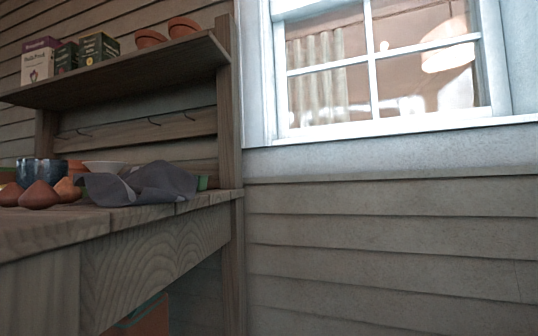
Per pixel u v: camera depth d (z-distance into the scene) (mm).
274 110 708
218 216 526
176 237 372
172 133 726
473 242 475
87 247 232
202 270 701
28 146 1048
